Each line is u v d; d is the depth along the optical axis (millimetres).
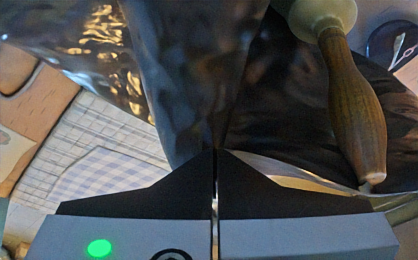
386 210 2197
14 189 494
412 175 150
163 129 134
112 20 246
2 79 312
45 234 70
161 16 122
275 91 206
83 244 68
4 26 205
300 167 139
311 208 81
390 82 228
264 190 92
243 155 141
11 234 3168
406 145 166
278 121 191
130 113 314
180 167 113
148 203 85
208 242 69
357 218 73
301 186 2261
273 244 68
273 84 208
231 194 90
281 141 175
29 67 301
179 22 125
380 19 263
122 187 472
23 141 400
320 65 235
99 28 248
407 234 2004
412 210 2050
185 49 127
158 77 130
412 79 322
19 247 3340
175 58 125
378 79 231
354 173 156
